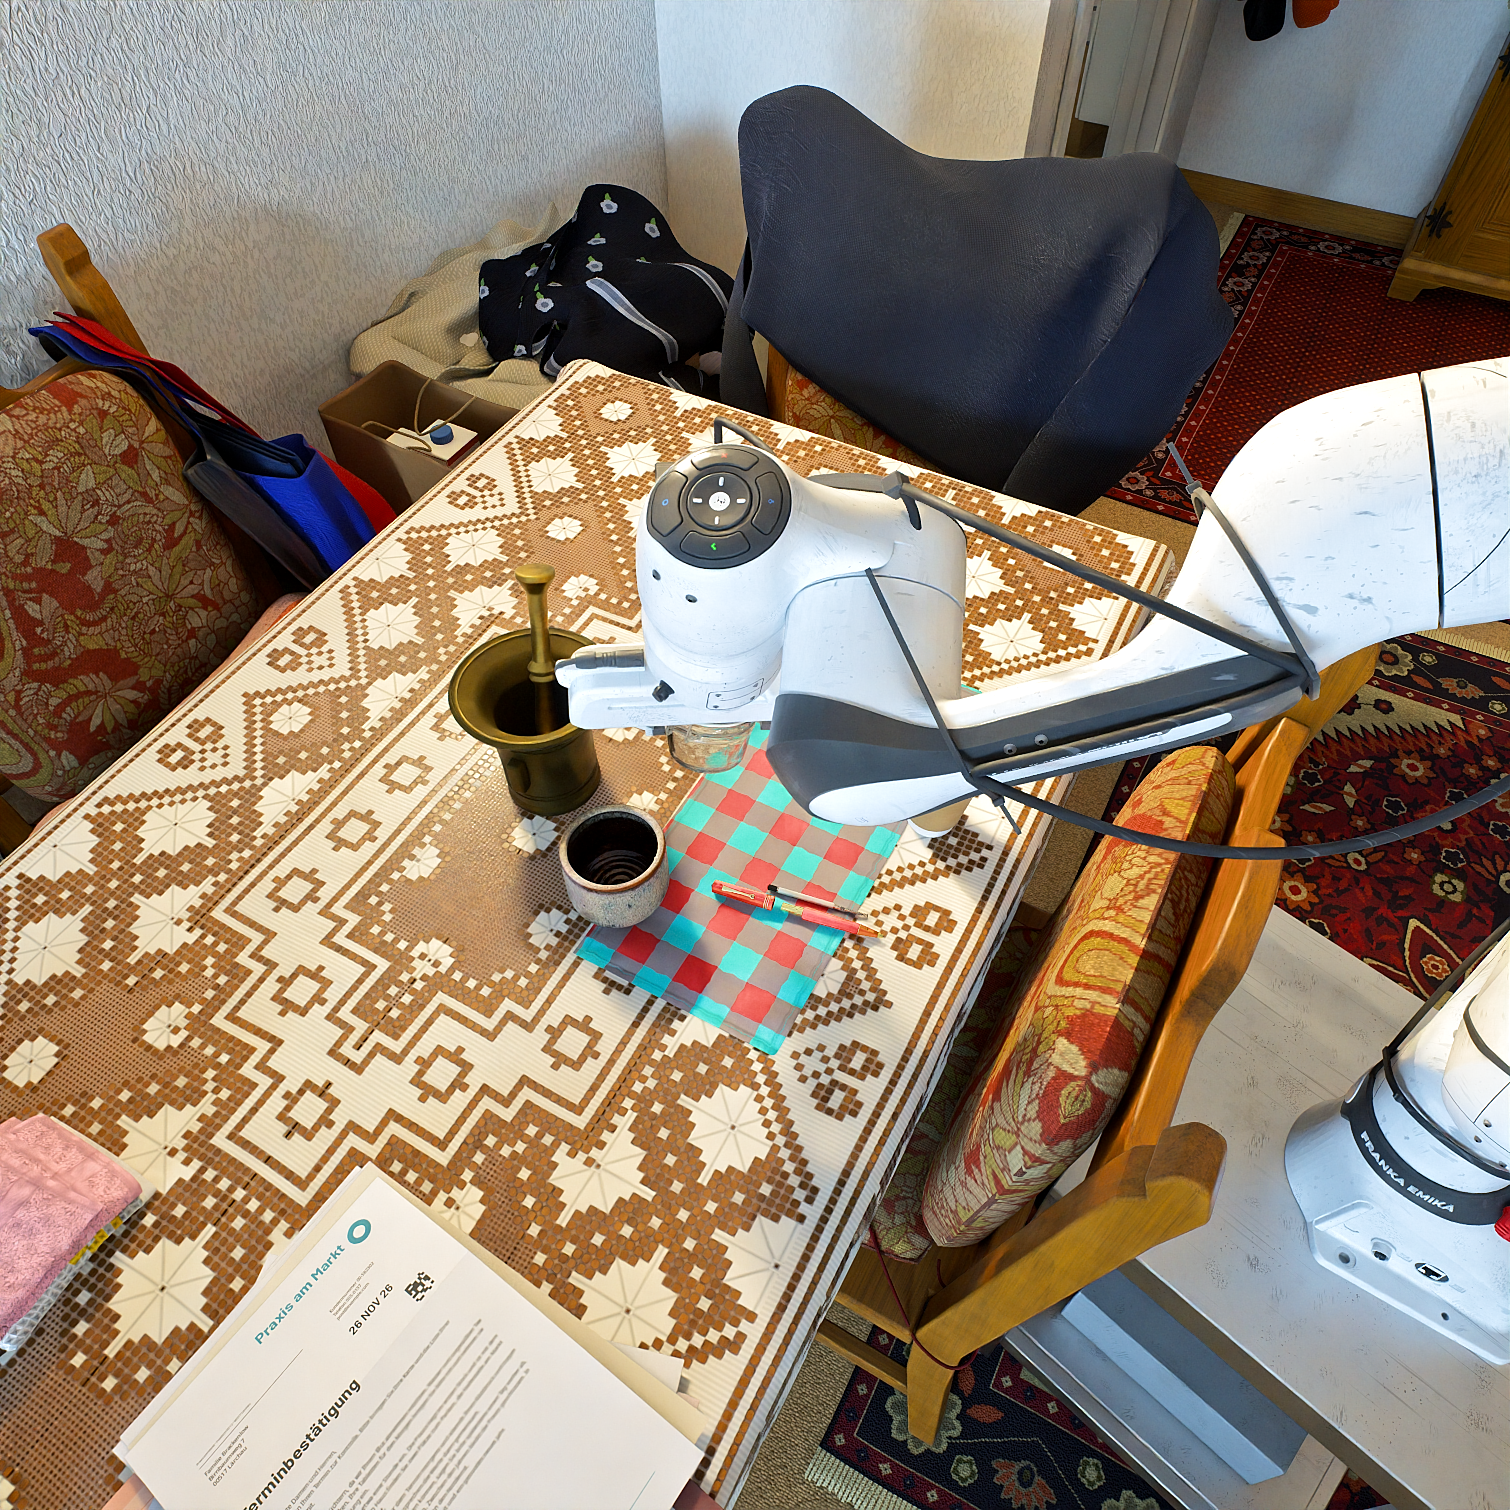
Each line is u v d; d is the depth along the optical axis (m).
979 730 0.523
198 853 0.992
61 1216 0.760
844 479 0.596
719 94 2.152
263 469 1.399
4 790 1.319
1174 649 0.486
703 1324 0.752
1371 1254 0.911
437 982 0.911
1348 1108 0.891
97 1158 0.806
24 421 1.170
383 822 1.011
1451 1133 0.779
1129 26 2.841
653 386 1.427
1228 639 0.468
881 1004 0.893
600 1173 0.814
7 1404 0.725
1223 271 3.061
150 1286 0.769
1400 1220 0.858
